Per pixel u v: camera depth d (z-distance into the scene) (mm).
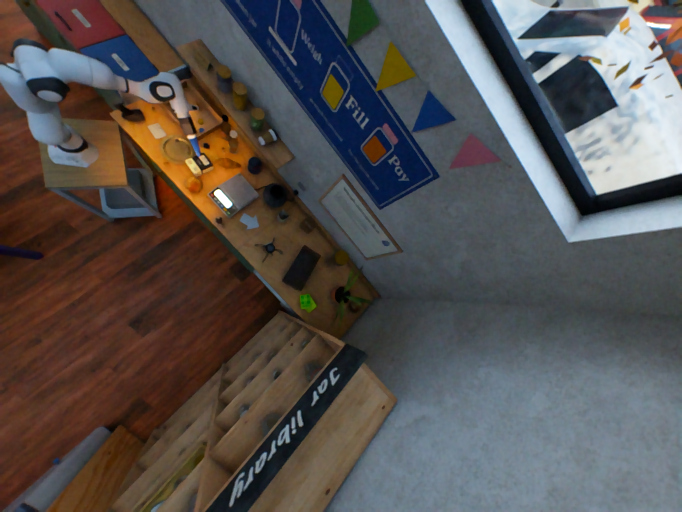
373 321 1854
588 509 532
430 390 1037
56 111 1206
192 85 1666
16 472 1793
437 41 647
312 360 1286
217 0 1092
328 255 1937
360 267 1976
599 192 3487
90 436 1817
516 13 3564
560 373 768
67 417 1928
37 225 1976
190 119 1403
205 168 1638
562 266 822
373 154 1060
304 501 891
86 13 1480
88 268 2072
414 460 856
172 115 1598
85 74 1015
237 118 1411
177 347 2262
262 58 1143
